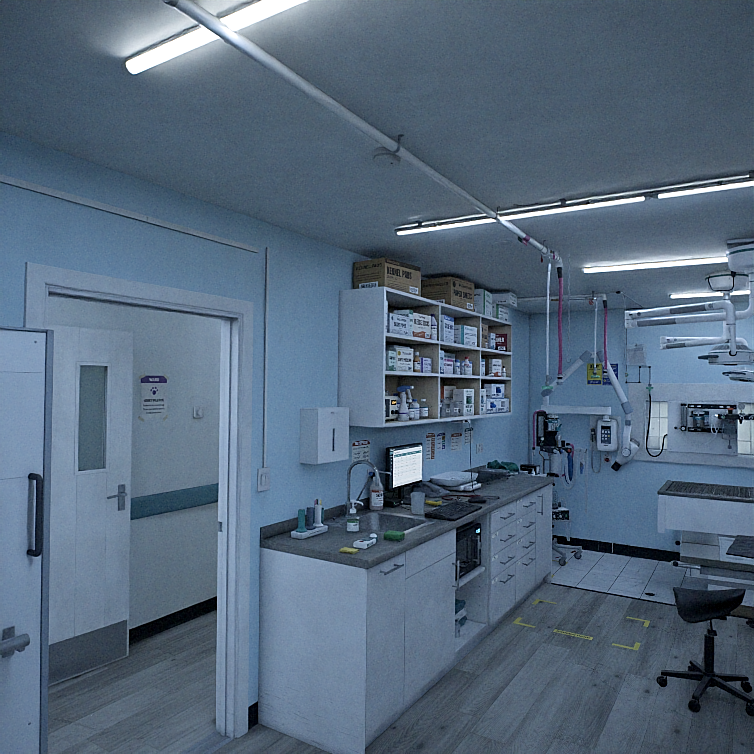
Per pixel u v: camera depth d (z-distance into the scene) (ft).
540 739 9.344
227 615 9.384
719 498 14.609
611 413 20.138
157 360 13.224
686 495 14.996
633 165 7.200
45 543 5.735
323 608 9.070
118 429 11.850
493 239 10.912
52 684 10.770
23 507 5.579
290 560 9.432
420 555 10.160
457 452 16.416
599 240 10.878
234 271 9.314
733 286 13.356
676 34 4.511
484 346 15.761
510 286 15.945
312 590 9.189
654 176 7.561
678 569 18.304
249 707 9.560
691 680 11.274
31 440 5.645
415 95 5.539
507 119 6.013
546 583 16.908
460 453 16.586
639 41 4.614
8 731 5.445
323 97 5.309
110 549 11.700
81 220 7.166
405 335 11.808
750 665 11.893
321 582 9.101
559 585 16.733
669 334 19.246
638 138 6.418
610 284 15.442
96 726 9.537
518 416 20.750
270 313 10.016
